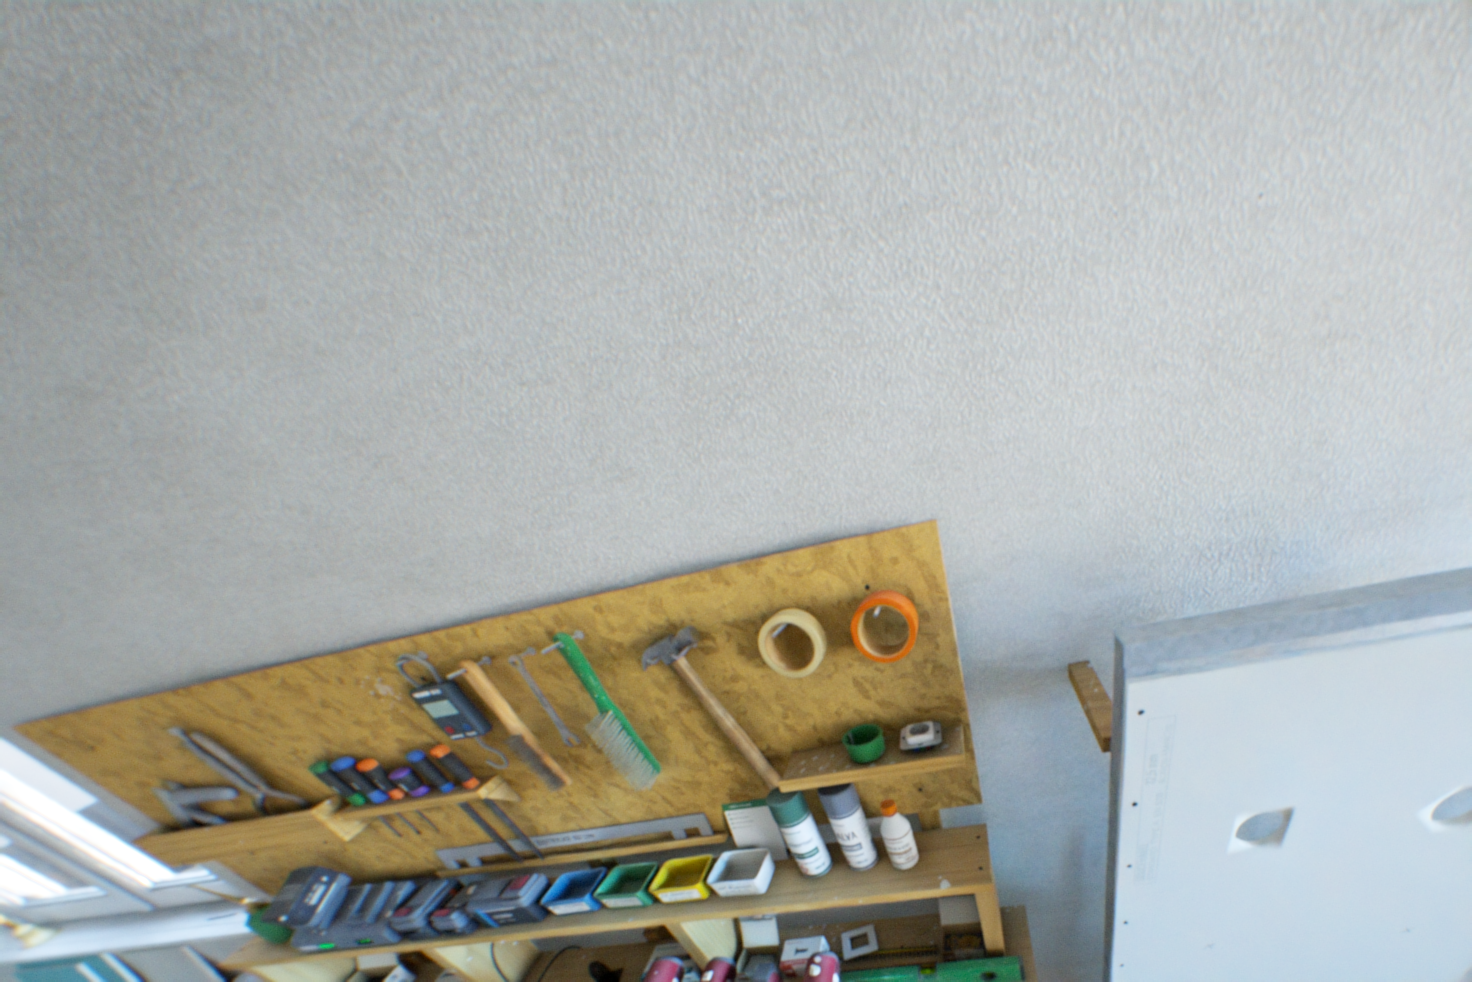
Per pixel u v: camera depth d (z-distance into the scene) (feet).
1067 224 1.820
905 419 2.195
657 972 3.176
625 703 2.970
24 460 2.433
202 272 1.991
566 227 1.875
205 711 3.126
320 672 2.921
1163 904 2.608
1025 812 3.579
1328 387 2.073
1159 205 1.784
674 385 2.154
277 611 2.862
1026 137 1.701
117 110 1.743
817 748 3.095
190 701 3.084
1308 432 2.168
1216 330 1.979
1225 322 1.964
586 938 4.783
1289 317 1.948
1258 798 2.151
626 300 1.993
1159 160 1.720
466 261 1.942
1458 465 2.219
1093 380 2.089
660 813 3.515
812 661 2.553
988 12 1.553
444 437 2.305
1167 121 1.669
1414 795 2.109
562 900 3.466
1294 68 1.594
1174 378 2.074
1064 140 1.702
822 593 2.524
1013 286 1.925
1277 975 2.965
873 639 2.664
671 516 2.473
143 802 3.651
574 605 2.613
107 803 3.894
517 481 2.405
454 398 2.213
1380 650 1.730
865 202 1.807
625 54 1.628
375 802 3.371
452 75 1.668
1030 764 3.317
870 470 2.319
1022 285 1.923
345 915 3.787
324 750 3.282
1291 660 1.765
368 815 3.364
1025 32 1.573
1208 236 1.825
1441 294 1.893
